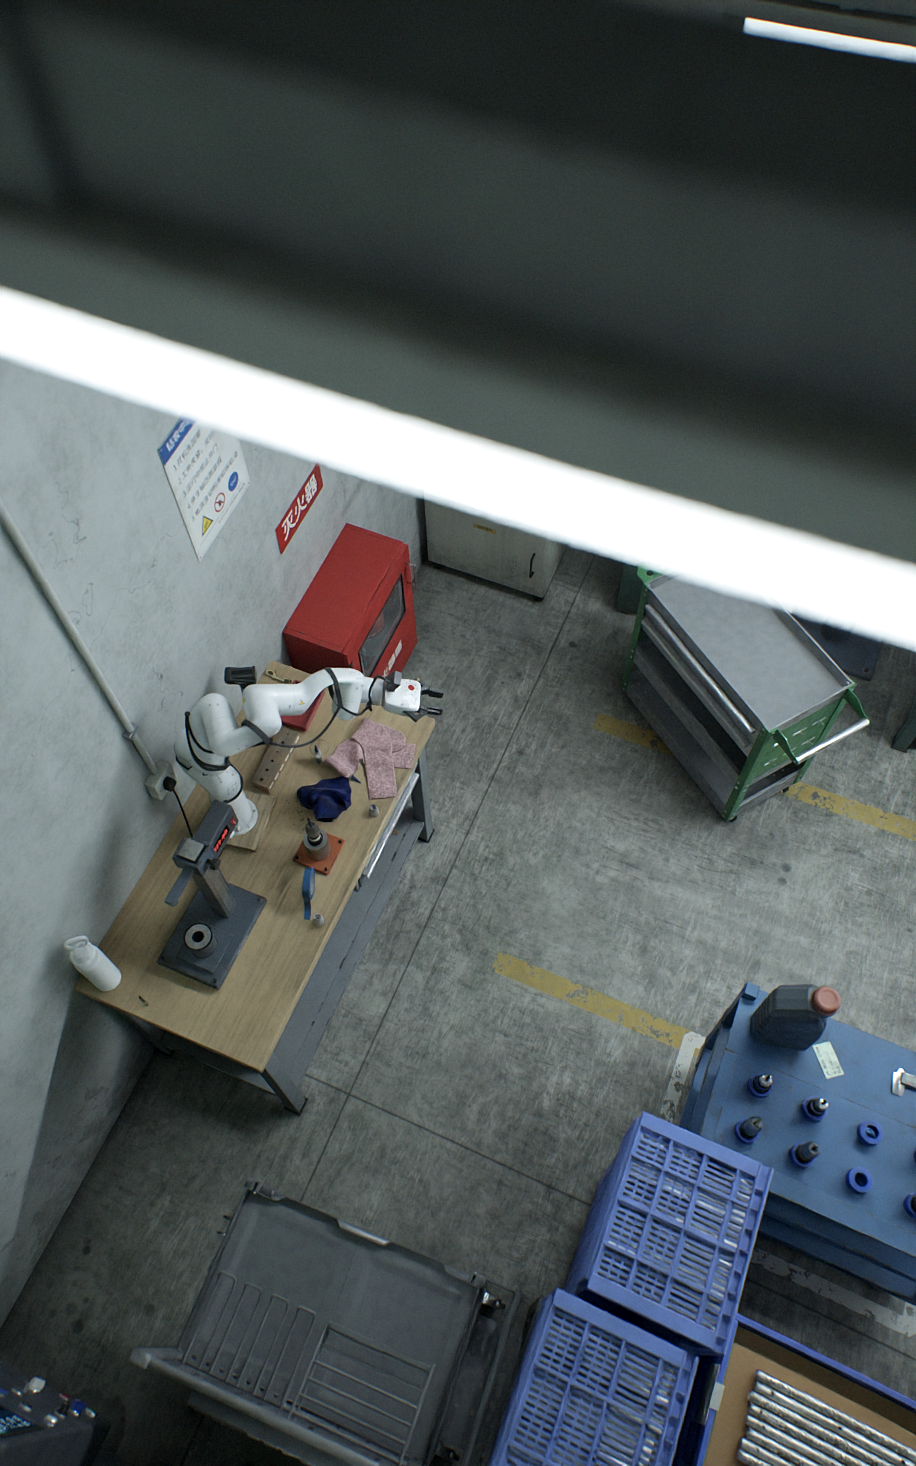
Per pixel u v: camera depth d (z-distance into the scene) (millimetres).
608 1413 2397
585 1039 3927
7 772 2520
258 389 352
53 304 344
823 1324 3505
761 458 280
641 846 4265
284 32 272
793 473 279
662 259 263
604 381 289
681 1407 2399
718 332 273
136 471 2588
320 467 3551
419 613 4813
